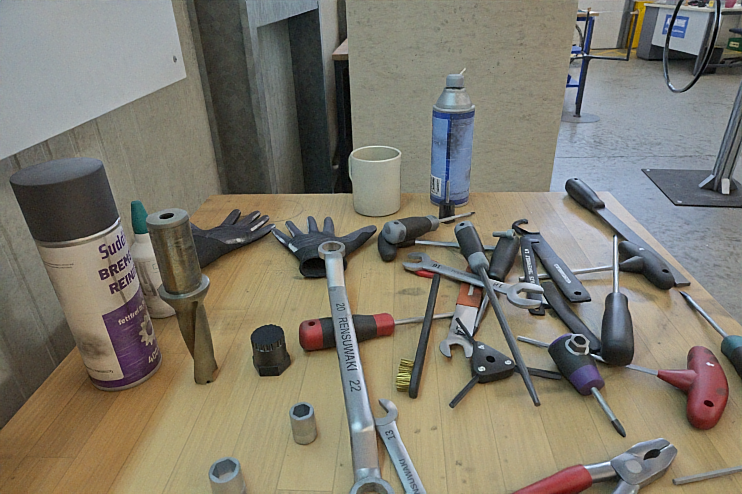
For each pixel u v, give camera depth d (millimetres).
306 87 2319
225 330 528
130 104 892
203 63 1184
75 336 427
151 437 404
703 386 406
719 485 350
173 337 520
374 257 657
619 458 357
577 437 391
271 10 1348
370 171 731
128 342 436
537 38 1289
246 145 1336
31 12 425
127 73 574
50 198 360
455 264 634
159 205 997
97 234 388
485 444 388
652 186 3011
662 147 3674
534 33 1283
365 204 761
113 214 402
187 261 395
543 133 1407
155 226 374
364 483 349
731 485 350
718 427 395
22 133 415
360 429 364
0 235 602
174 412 428
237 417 420
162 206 1009
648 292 565
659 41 6940
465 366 467
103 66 528
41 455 392
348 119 4289
